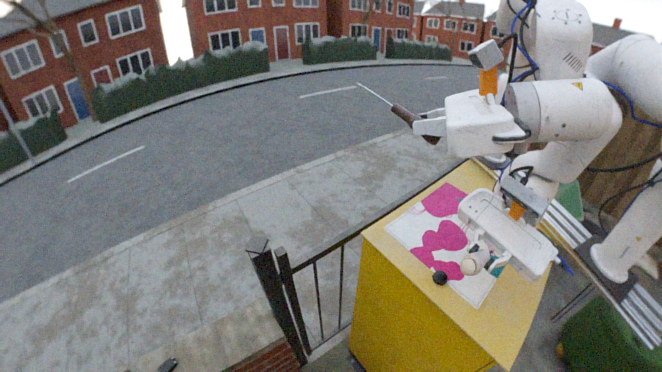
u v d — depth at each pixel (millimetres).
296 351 874
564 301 1098
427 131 275
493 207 368
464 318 358
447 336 400
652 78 123
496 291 389
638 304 242
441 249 491
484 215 364
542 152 325
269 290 553
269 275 525
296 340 811
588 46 143
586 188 1688
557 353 840
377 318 658
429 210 598
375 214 740
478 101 264
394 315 562
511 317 339
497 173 688
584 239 418
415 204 621
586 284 1143
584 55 152
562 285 1198
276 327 628
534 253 282
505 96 243
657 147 936
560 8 157
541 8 181
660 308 215
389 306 569
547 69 198
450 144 207
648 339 191
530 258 281
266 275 518
